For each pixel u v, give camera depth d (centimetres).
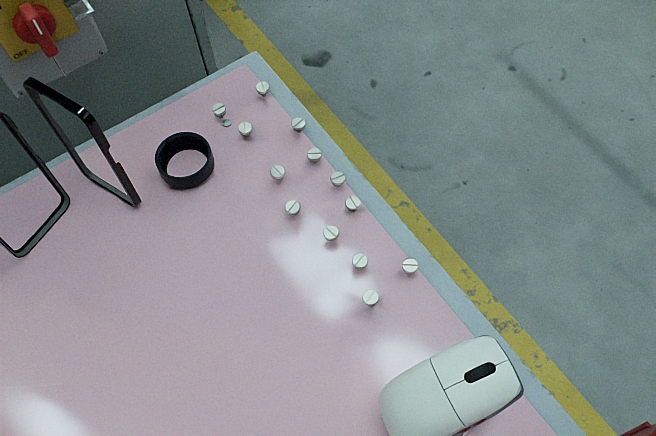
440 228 160.2
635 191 163.2
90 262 67.9
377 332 63.4
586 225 159.3
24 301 66.1
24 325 64.9
